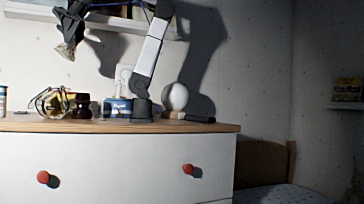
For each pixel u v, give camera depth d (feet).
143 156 2.495
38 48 3.307
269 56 5.294
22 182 1.981
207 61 4.569
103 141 2.317
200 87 4.498
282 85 5.475
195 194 2.766
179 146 2.679
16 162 1.965
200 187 2.796
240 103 4.913
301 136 5.341
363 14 4.281
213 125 2.856
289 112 5.582
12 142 1.955
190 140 2.740
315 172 4.973
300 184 5.247
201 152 2.803
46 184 2.074
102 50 3.723
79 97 2.651
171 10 2.990
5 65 3.108
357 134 4.303
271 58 5.321
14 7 2.870
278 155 5.198
